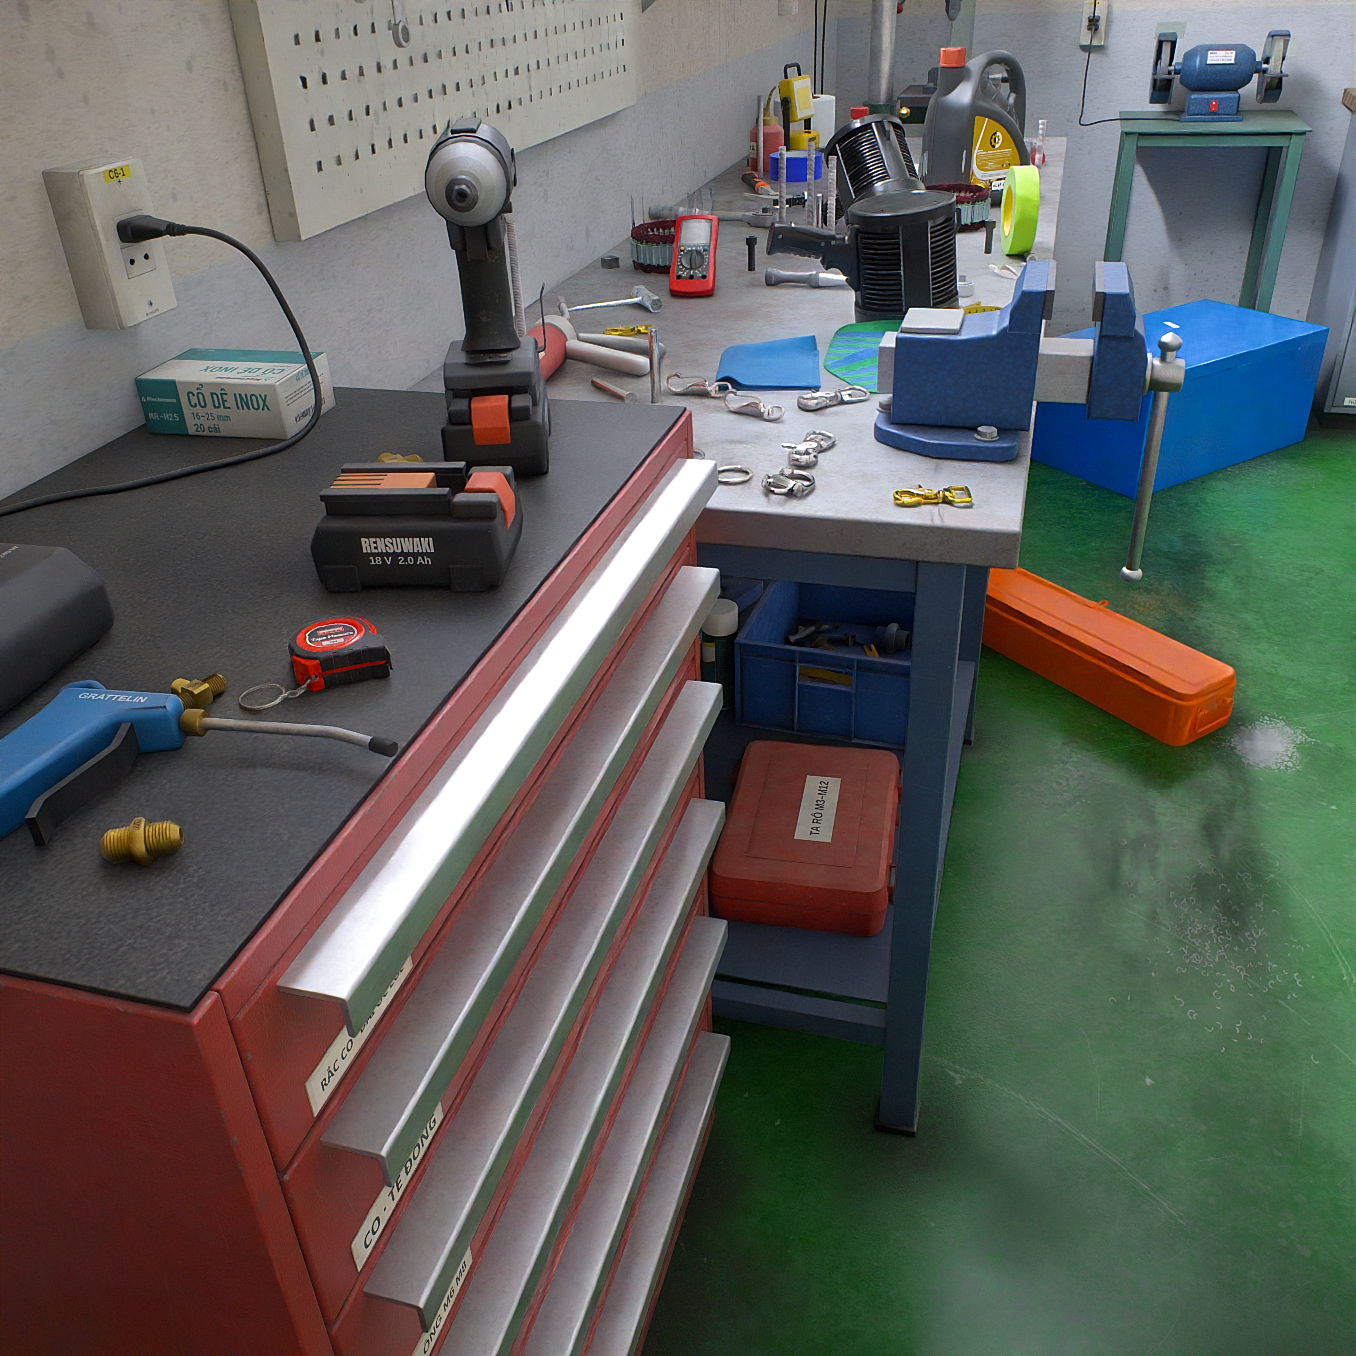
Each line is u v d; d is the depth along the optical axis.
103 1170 0.550
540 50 1.719
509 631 0.731
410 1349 0.704
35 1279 0.627
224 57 1.131
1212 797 2.150
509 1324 0.762
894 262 1.590
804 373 1.493
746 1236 1.461
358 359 1.411
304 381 1.038
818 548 1.160
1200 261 4.020
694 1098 1.304
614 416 1.040
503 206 0.856
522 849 0.754
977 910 1.928
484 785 0.642
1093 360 1.222
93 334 1.013
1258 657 2.546
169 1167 0.532
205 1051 0.481
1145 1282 1.393
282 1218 0.551
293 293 1.275
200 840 0.563
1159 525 3.115
